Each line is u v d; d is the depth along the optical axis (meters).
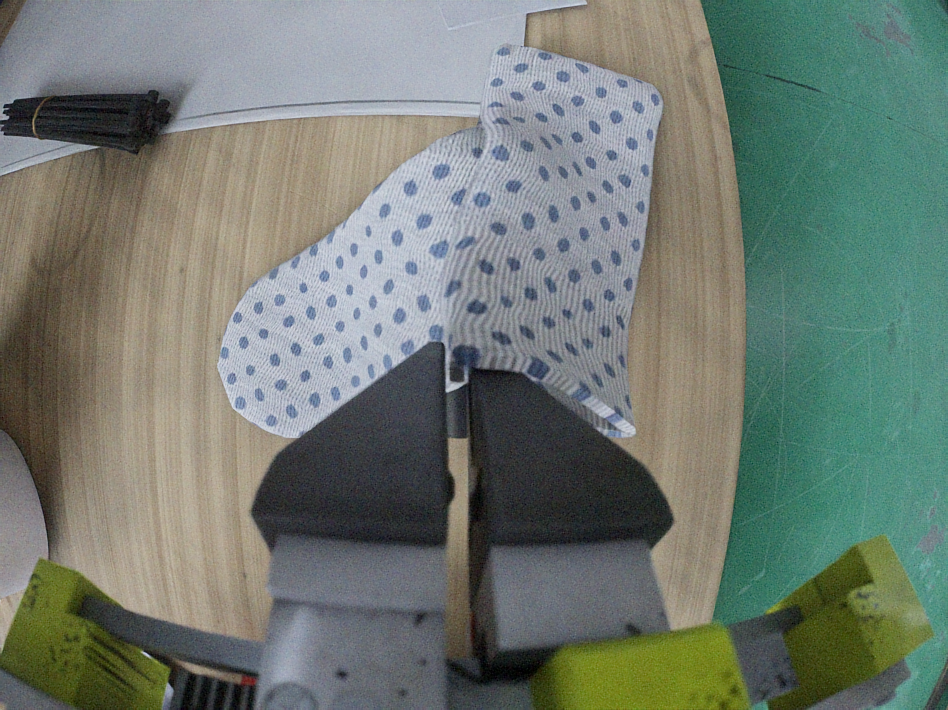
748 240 0.946
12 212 0.184
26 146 0.183
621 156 0.143
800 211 0.936
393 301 0.133
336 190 0.167
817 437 0.922
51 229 0.179
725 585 0.930
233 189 0.170
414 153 0.165
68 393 0.175
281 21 0.169
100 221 0.176
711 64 0.157
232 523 0.167
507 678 0.054
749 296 0.944
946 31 0.870
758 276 0.943
